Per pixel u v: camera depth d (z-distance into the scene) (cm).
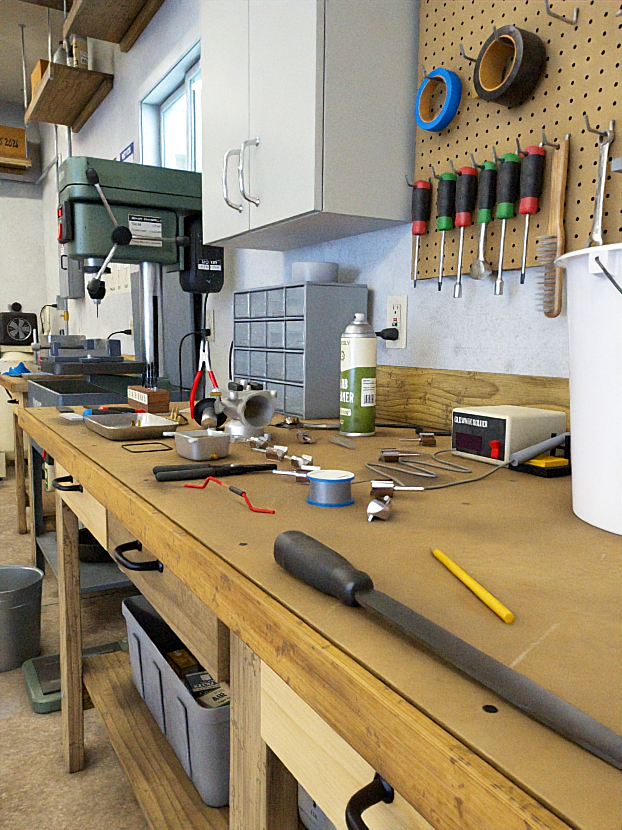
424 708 33.8
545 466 90.3
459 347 131.8
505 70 115.5
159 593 90.1
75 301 456.5
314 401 149.7
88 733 186.5
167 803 122.9
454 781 30.0
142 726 146.5
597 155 100.9
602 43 99.4
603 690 35.8
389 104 135.4
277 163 142.0
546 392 111.4
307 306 146.2
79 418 144.1
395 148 137.2
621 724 32.7
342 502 73.8
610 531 64.6
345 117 130.9
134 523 75.4
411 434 128.4
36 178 545.8
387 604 43.4
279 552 52.0
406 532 63.9
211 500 75.4
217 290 216.9
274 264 198.6
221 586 53.3
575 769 29.2
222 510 71.2
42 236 552.5
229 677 73.5
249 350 172.9
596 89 100.6
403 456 99.9
